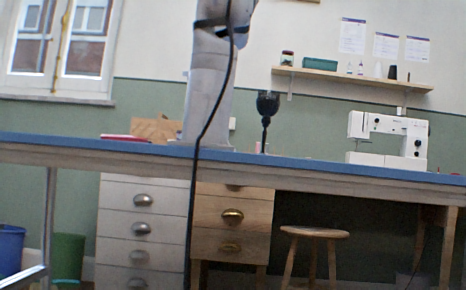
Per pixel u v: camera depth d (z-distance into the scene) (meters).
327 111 3.112
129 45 2.903
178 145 0.989
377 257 3.184
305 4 3.073
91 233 2.894
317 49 3.093
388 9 3.158
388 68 3.167
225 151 0.994
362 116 2.666
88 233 2.890
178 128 2.722
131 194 2.487
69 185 2.864
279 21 3.050
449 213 2.653
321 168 1.028
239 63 3.018
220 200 2.438
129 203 2.486
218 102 0.957
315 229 2.676
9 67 2.905
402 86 3.055
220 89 1.024
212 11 1.021
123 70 2.902
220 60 1.019
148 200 2.482
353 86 3.134
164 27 2.935
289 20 3.060
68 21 2.958
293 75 3.013
